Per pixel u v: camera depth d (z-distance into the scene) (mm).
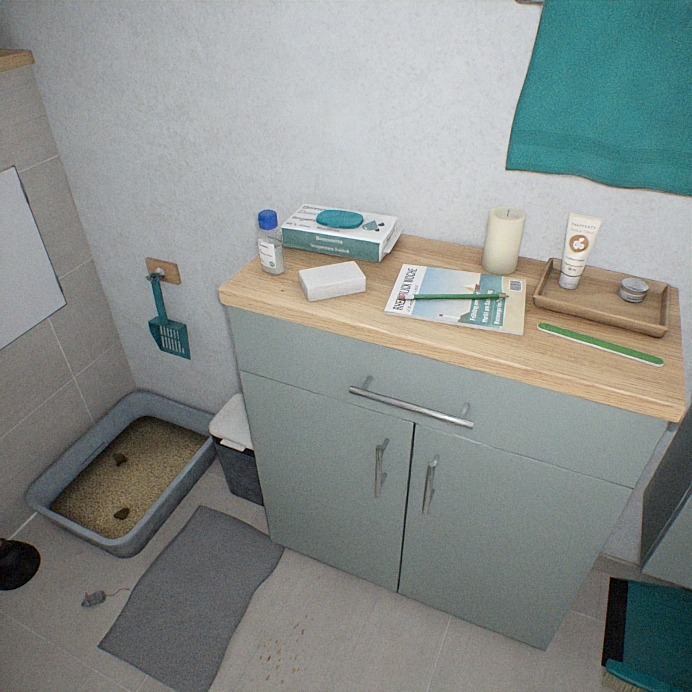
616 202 874
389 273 940
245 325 943
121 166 1286
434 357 801
